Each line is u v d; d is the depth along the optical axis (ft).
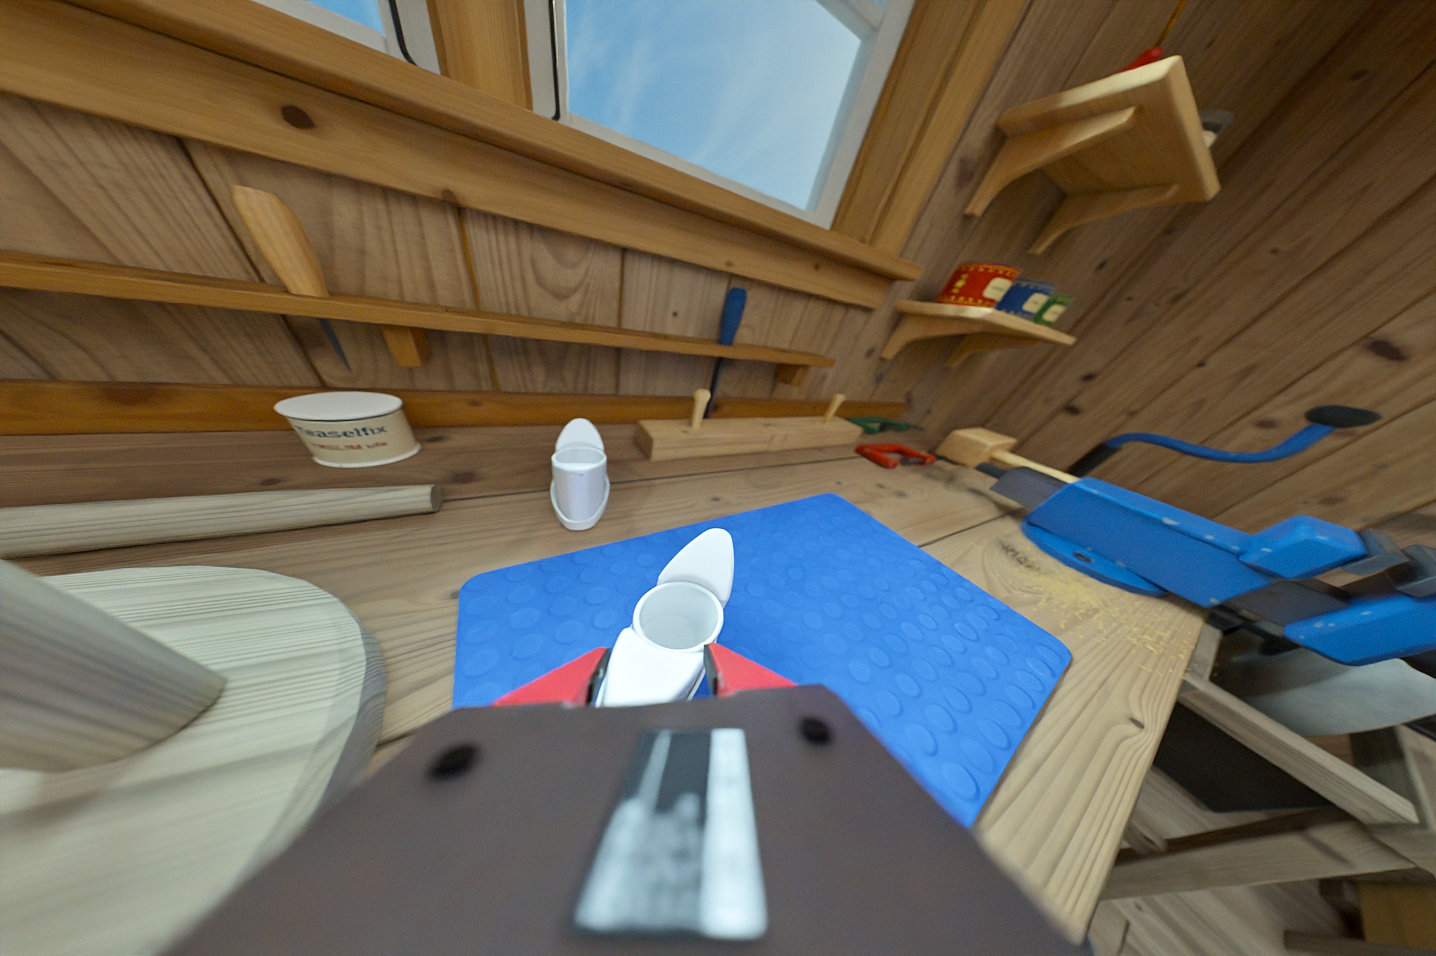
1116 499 1.130
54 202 0.714
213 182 0.776
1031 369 3.465
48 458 0.820
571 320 1.302
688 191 1.052
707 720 0.210
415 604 0.644
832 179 1.578
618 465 1.280
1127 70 1.272
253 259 0.876
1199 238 2.572
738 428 1.558
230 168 0.773
